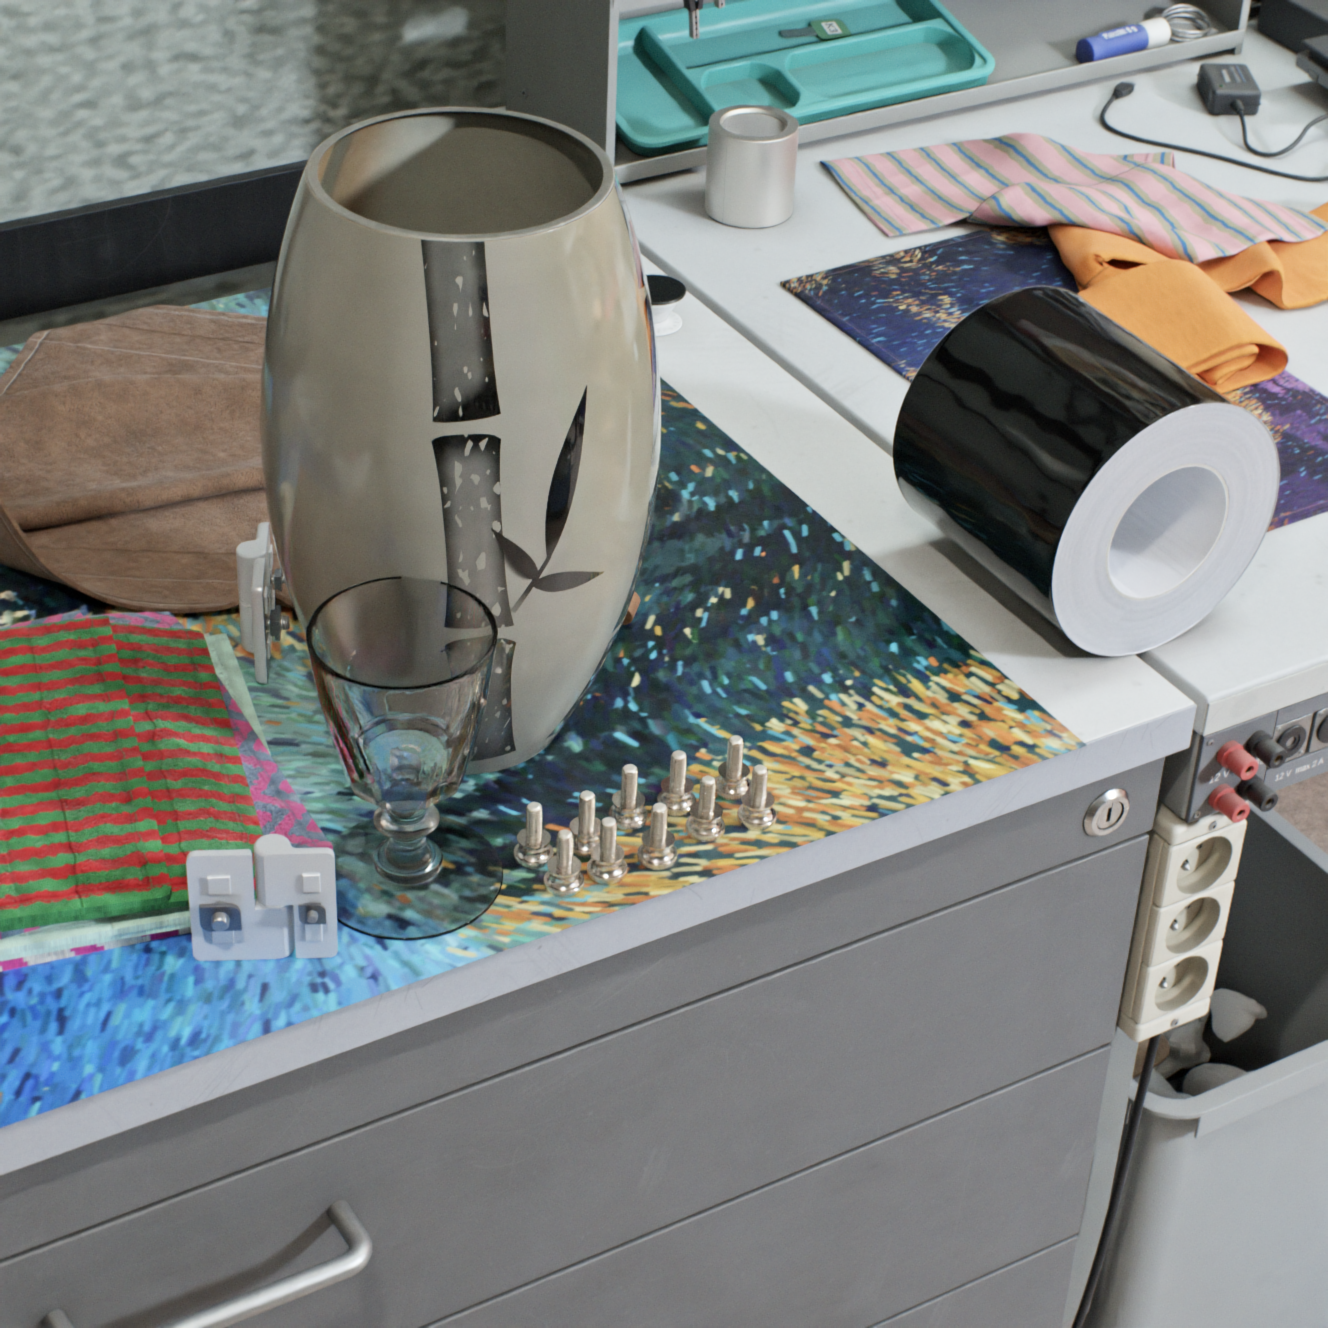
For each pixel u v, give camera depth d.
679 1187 1.449
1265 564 1.556
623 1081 1.380
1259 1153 1.807
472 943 1.267
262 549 1.415
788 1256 1.533
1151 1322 1.857
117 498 1.536
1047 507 1.406
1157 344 1.714
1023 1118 1.582
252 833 1.295
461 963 1.255
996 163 1.952
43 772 1.306
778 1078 1.444
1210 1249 1.844
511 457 1.217
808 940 1.398
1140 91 2.084
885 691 1.440
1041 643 1.484
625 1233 1.445
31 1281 1.238
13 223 1.930
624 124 1.908
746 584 1.517
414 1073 1.297
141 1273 1.272
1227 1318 1.911
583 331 1.211
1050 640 1.486
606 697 1.426
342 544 1.251
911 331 1.757
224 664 1.423
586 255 1.205
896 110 1.995
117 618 1.440
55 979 1.236
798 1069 1.449
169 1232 1.267
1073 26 2.120
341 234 1.193
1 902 1.229
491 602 1.256
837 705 1.428
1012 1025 1.529
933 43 2.066
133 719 1.349
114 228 1.967
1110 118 2.042
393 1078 1.291
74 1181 1.219
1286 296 1.812
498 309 1.188
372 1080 1.285
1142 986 1.567
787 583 1.519
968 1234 1.616
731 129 1.855
